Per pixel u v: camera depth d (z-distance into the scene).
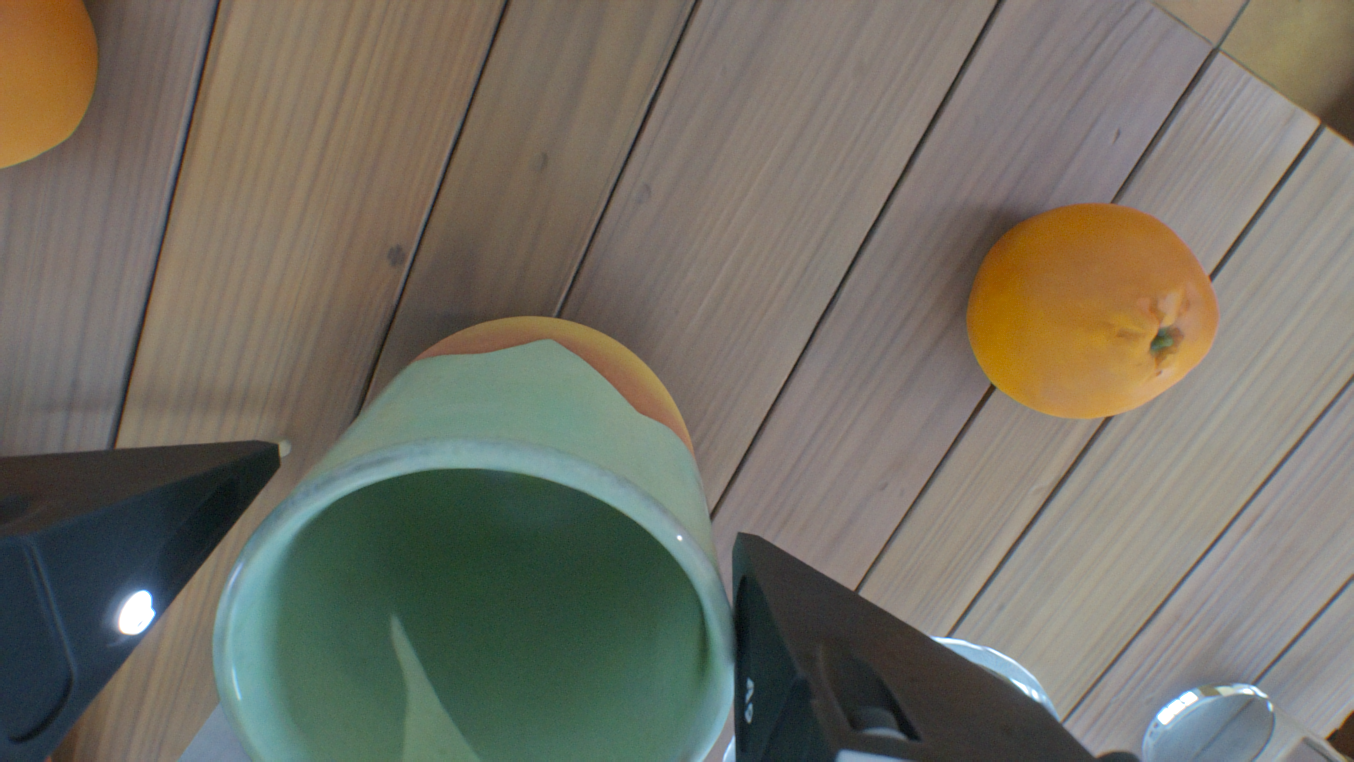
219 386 0.197
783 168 0.186
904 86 0.181
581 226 0.188
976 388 0.213
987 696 0.079
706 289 0.197
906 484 0.224
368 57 0.170
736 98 0.179
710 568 0.101
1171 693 0.266
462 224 0.186
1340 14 1.024
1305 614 0.256
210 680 0.233
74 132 0.171
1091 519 0.234
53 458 0.093
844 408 0.213
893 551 0.233
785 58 0.177
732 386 0.208
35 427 0.198
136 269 0.184
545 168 0.182
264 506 0.211
